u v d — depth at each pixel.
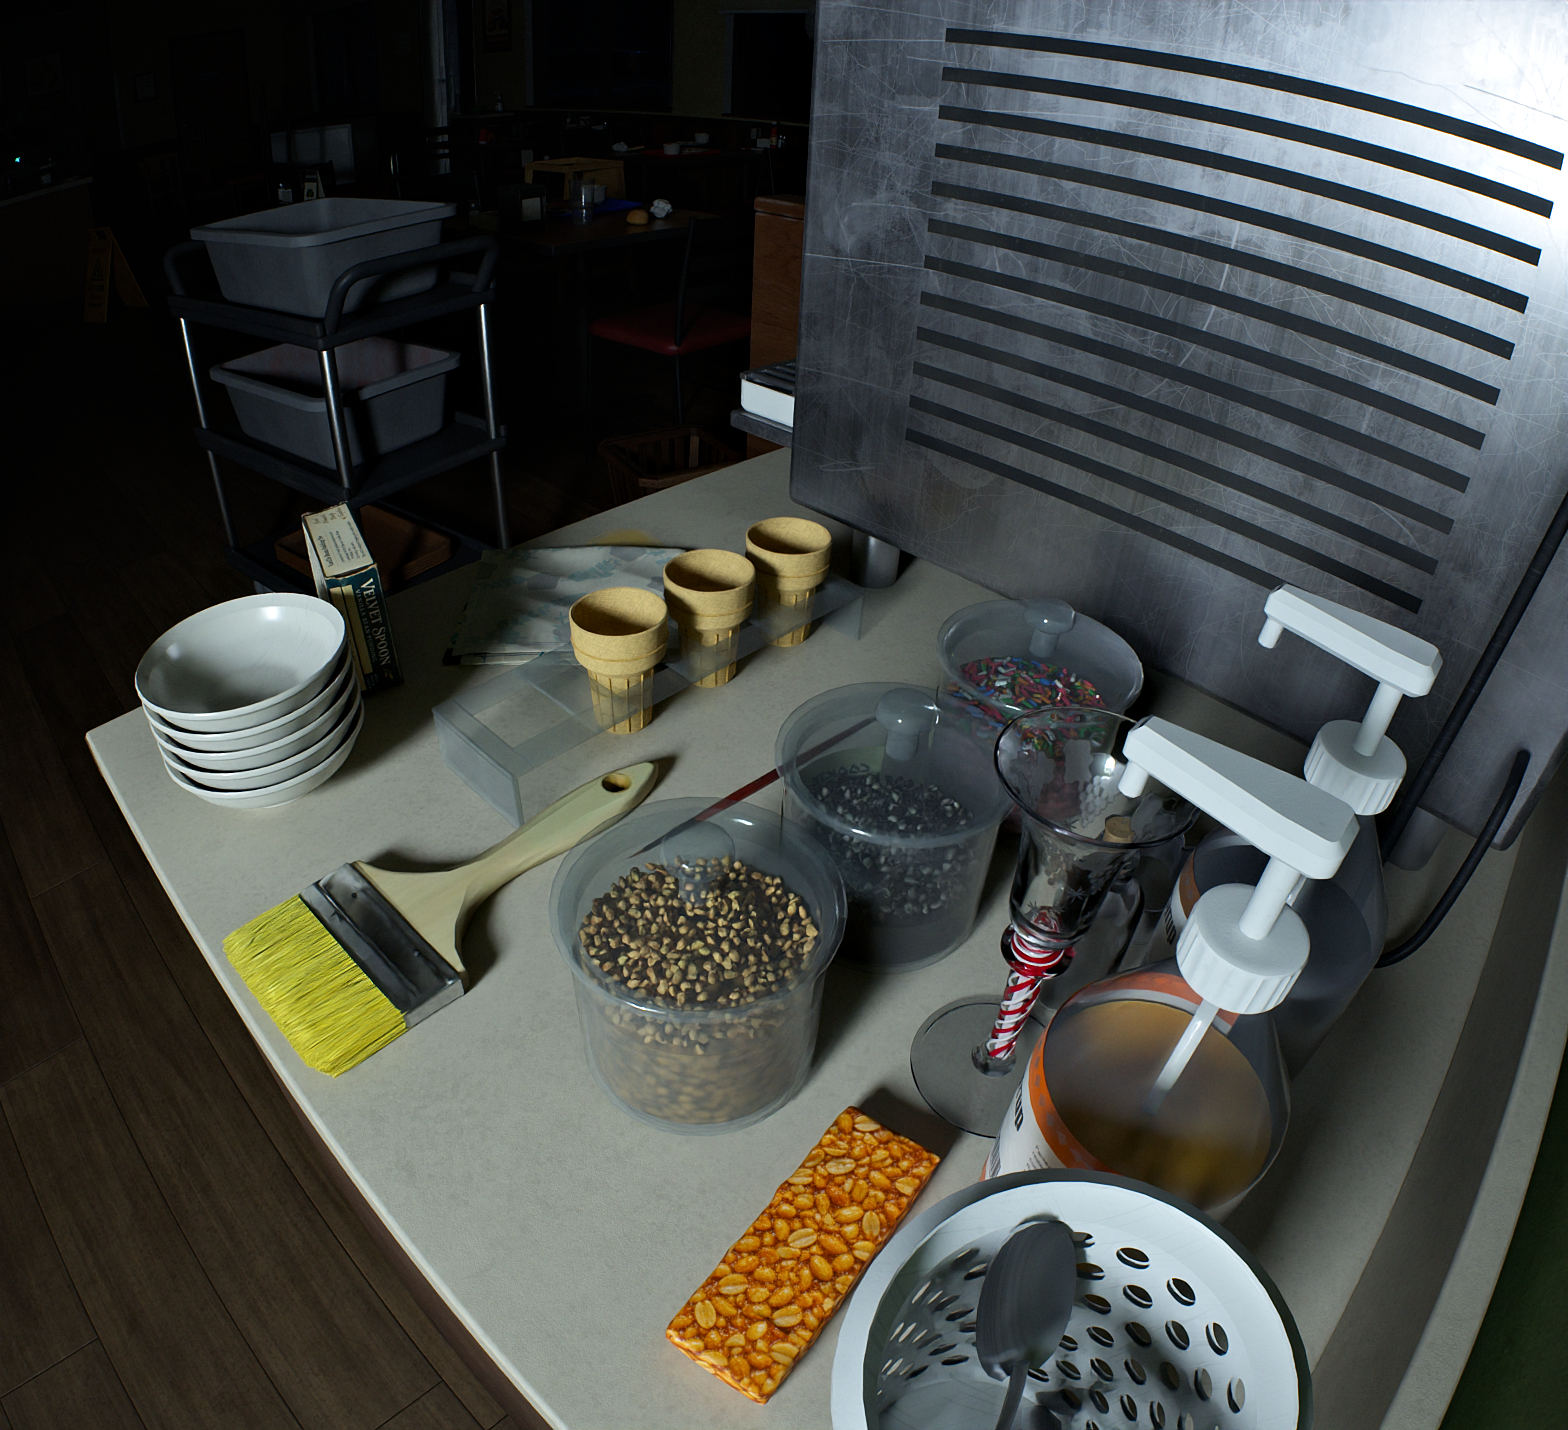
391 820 0.518
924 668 0.653
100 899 1.587
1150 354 0.468
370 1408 0.984
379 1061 0.399
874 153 0.522
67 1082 1.284
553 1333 0.313
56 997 1.406
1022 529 0.574
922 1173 0.357
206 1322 1.036
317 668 0.513
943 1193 0.364
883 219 0.541
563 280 4.801
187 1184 1.187
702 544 0.780
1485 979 0.430
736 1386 0.292
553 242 2.645
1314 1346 0.304
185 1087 1.311
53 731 1.961
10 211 4.767
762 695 0.622
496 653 0.641
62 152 9.449
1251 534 0.471
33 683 2.104
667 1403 0.295
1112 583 0.546
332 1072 0.385
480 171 5.968
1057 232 0.471
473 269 3.497
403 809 0.525
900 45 0.475
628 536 0.786
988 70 0.450
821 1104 0.396
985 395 0.550
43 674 2.136
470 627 0.665
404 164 8.479
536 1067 0.403
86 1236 1.096
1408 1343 0.225
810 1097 0.398
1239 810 0.219
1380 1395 0.217
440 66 7.696
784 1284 0.320
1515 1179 0.255
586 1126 0.382
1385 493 0.410
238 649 0.527
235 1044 1.383
